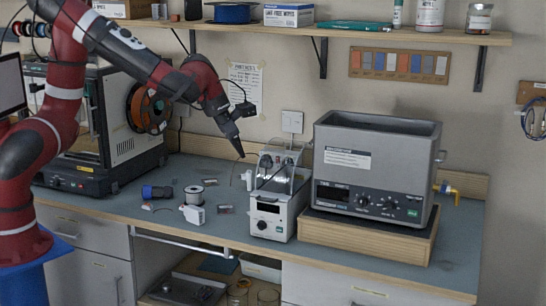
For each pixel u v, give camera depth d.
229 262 2.016
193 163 2.106
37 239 1.495
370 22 1.689
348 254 1.434
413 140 1.325
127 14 1.903
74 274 1.869
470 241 1.506
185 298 1.799
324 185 1.463
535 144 1.677
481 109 1.711
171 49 2.122
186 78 1.323
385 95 1.825
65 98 1.499
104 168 1.762
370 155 1.384
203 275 1.941
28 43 2.427
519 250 1.800
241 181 1.928
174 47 2.113
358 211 1.445
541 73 1.608
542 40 1.580
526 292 1.835
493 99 1.687
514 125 1.685
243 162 2.119
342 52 1.840
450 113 1.754
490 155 1.743
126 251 1.726
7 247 1.433
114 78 1.743
